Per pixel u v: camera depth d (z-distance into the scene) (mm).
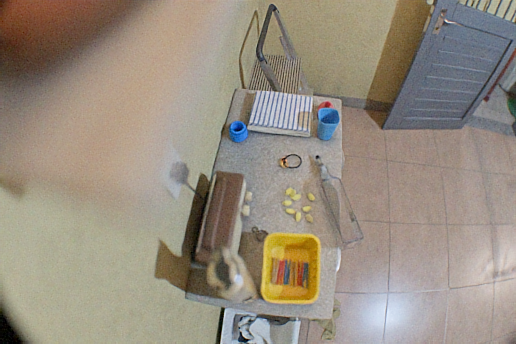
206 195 832
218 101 864
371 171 1845
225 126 969
